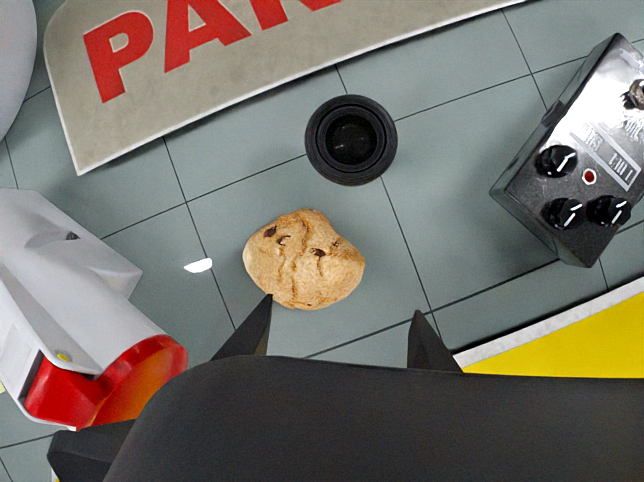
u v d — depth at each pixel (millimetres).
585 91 251
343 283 265
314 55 282
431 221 301
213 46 284
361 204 302
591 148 252
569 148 238
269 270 268
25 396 199
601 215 247
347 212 303
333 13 281
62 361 191
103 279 251
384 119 224
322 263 260
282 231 267
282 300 271
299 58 283
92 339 213
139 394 219
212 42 284
